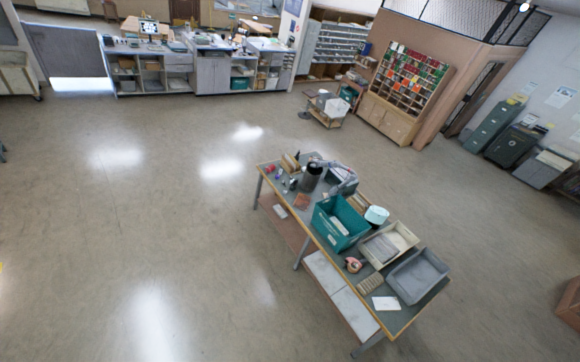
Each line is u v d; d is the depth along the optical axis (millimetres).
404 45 5792
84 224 2903
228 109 5582
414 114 5949
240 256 3030
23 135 3712
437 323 2949
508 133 6021
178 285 2631
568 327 3326
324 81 8285
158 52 4804
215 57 5285
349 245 2429
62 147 3699
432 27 5261
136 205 3238
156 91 5254
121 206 3180
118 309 2365
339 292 2687
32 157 3453
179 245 2962
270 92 6745
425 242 3877
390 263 2447
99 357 2100
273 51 5921
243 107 5800
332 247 2417
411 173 5277
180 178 3751
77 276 2498
